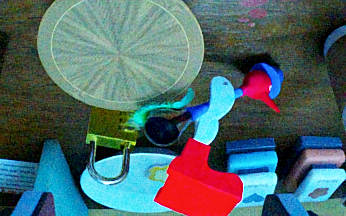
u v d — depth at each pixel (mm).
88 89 229
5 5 249
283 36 276
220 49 286
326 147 371
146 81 225
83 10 185
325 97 329
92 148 277
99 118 294
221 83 244
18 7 251
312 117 351
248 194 362
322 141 370
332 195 482
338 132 371
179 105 245
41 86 314
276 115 348
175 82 226
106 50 206
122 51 207
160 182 429
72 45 202
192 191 195
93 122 289
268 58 293
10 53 284
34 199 82
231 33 275
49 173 342
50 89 317
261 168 361
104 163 398
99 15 188
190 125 357
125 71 218
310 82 314
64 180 387
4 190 457
